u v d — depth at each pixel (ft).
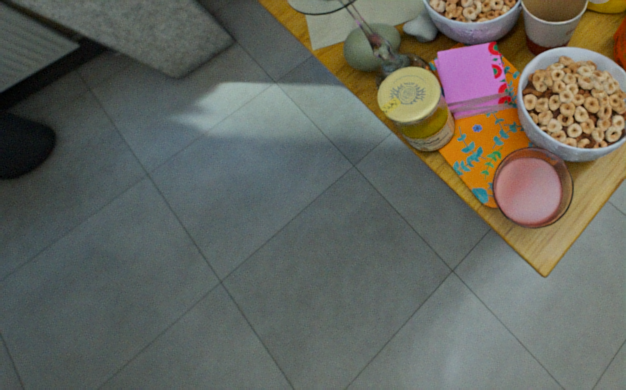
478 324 3.808
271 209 4.321
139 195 4.394
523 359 3.675
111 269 4.041
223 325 3.807
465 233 4.201
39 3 3.522
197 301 3.903
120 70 5.160
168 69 4.870
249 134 4.735
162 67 4.794
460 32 1.353
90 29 3.954
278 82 5.072
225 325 3.807
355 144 4.674
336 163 4.565
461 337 3.758
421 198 4.375
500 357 3.683
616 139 1.169
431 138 1.194
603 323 3.811
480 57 1.380
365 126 4.782
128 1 4.045
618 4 1.571
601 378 3.607
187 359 3.679
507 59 1.540
